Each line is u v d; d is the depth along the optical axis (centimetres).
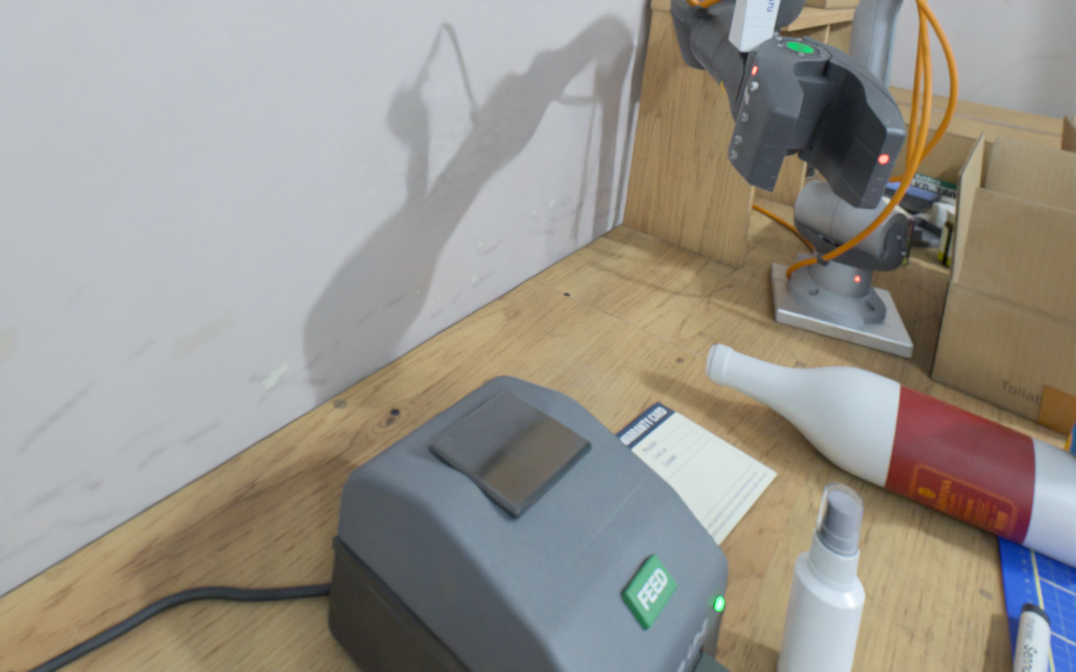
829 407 58.4
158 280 47.6
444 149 70.9
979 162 91.9
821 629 39.0
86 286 43.7
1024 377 69.6
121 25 43.0
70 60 40.9
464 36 70.7
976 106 174.7
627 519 37.9
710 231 98.7
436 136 69.5
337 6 56.6
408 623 36.4
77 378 44.2
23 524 42.9
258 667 39.1
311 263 58.7
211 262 50.8
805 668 39.6
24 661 38.1
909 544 52.6
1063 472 51.3
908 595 48.2
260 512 49.1
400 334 69.8
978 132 143.9
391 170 65.0
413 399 62.5
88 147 42.5
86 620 40.6
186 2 46.2
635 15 102.6
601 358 71.9
